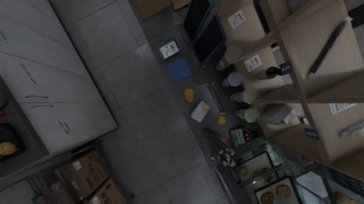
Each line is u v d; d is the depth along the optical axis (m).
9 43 0.758
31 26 0.965
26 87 0.735
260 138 0.681
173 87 0.641
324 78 0.358
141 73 1.509
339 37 0.349
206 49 0.525
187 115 0.656
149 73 1.512
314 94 0.361
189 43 0.619
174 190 1.660
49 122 0.766
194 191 1.671
